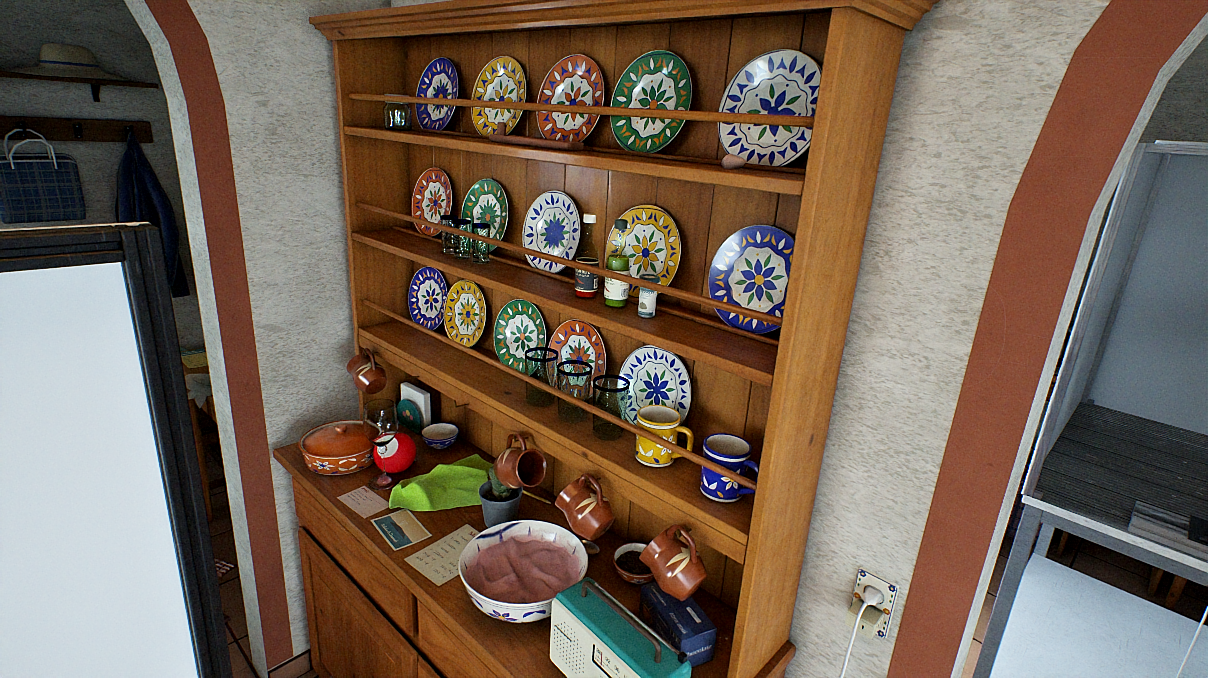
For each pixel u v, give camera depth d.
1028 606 2.321
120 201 3.071
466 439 1.905
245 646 2.213
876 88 0.873
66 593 0.435
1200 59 2.667
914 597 1.059
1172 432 2.232
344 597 1.704
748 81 1.043
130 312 0.417
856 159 0.887
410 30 1.350
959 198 0.898
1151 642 2.195
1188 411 2.249
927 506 1.015
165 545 0.472
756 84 1.038
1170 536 1.574
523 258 1.554
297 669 2.094
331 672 1.890
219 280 1.625
